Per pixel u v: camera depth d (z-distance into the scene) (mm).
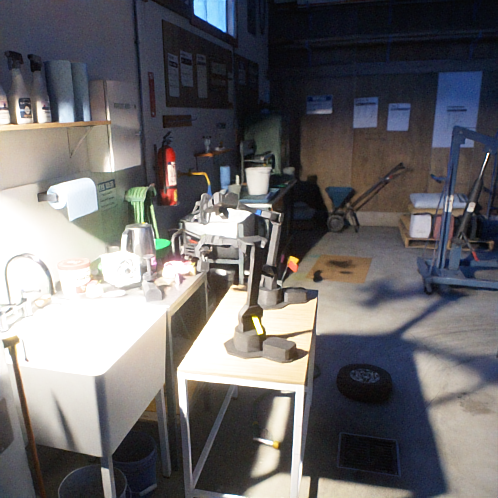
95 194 2425
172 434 2280
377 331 3746
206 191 4695
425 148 6641
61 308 2126
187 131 4052
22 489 1395
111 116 2498
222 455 2454
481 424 2559
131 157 2760
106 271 2245
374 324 3872
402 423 2619
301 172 7314
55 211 2348
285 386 1718
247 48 5868
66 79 2081
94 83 2439
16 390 1653
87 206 2361
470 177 6581
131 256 2208
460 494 2092
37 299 2274
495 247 5846
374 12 6248
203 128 4456
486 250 5707
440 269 4562
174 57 3610
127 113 2666
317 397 2915
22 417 1702
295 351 1859
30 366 1582
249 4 6105
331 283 4856
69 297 2200
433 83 6324
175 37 3605
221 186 4897
